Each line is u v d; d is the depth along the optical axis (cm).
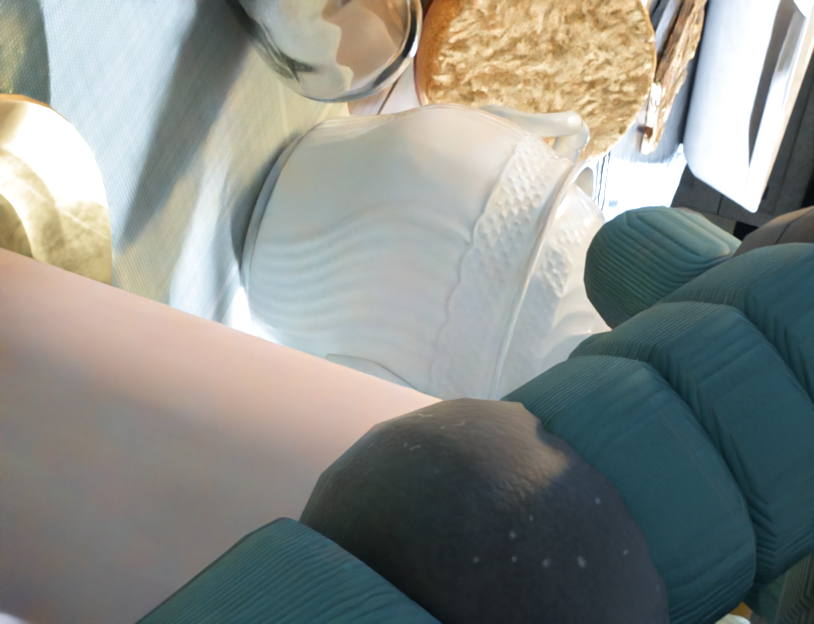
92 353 21.6
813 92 268.7
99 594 20.7
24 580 21.1
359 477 7.8
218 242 37.1
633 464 7.8
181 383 21.3
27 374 21.3
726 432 8.0
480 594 7.3
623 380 8.1
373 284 35.6
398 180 36.0
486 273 35.4
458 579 7.3
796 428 8.2
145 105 30.7
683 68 64.3
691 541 7.8
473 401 8.2
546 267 36.0
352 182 36.7
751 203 77.6
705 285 8.9
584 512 7.5
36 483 20.8
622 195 61.6
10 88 25.5
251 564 7.5
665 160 74.3
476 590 7.3
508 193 36.0
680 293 9.1
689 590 7.9
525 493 7.5
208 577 7.7
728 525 8.0
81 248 28.1
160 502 20.4
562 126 40.9
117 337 21.9
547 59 47.2
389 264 35.5
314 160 37.8
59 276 23.4
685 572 7.9
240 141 36.3
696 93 73.9
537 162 37.2
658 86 58.8
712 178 77.9
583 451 7.9
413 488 7.6
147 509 20.4
